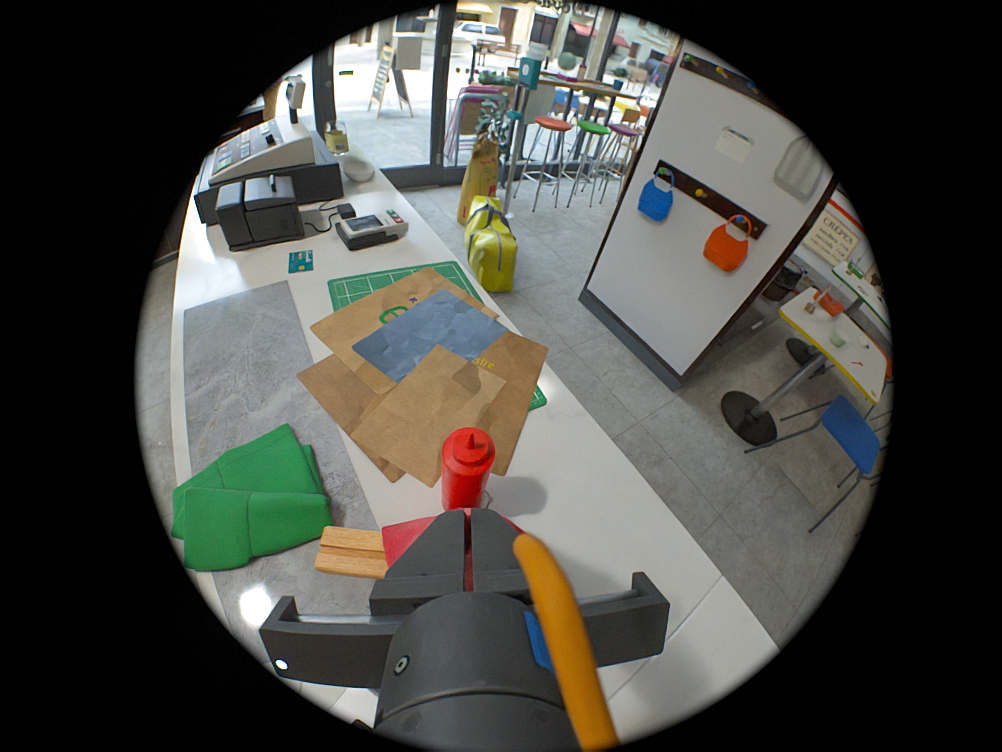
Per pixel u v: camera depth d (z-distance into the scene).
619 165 4.086
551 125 2.583
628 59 19.435
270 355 0.540
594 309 2.256
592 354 2.035
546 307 2.240
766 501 1.599
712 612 0.414
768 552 1.423
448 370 0.583
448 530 0.172
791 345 2.534
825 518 1.439
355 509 0.421
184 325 0.541
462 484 0.336
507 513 0.458
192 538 0.328
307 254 0.726
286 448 0.441
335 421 0.491
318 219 0.826
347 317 0.623
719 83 1.135
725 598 0.428
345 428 0.487
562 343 2.048
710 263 1.510
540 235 2.850
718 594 0.431
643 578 0.129
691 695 0.342
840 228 2.858
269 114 2.244
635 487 0.517
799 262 3.375
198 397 0.465
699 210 1.457
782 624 1.205
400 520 0.426
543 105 3.564
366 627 0.102
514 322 2.088
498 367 0.612
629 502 0.500
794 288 2.281
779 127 1.033
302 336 0.578
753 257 1.337
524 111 2.311
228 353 0.525
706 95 1.208
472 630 0.086
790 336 2.668
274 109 2.269
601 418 1.744
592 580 0.421
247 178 0.721
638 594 0.127
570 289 2.423
